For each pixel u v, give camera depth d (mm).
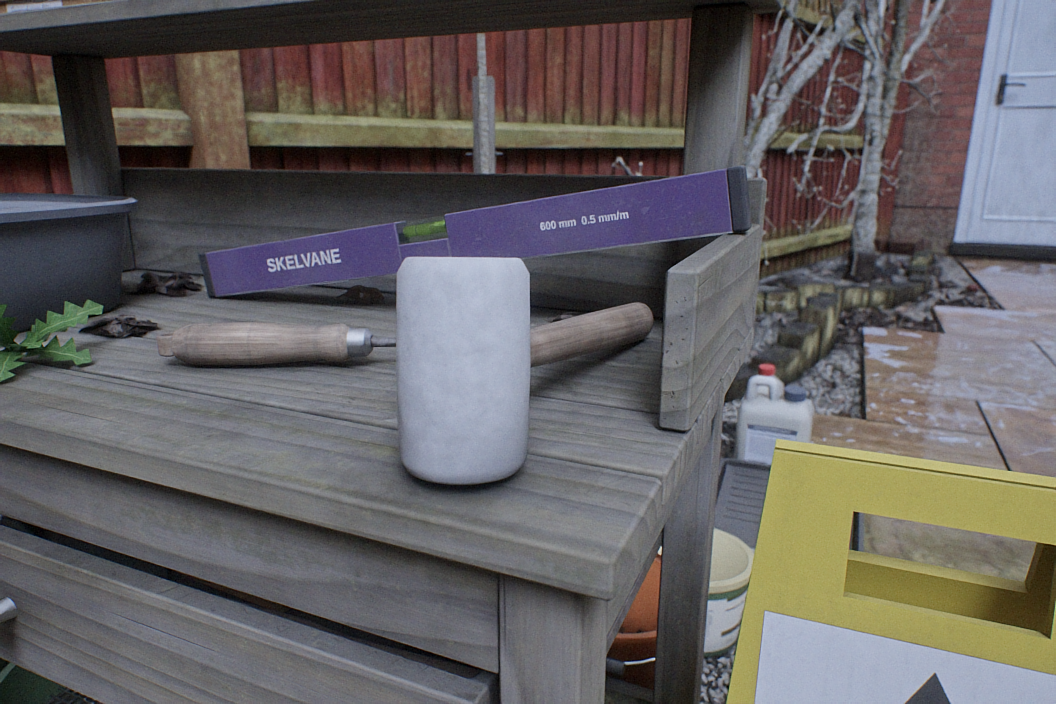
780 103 2594
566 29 2467
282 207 880
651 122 2943
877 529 1441
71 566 476
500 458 350
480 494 358
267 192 884
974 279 4211
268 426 446
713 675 1096
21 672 862
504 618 356
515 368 350
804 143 3996
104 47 849
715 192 569
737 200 563
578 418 459
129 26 702
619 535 321
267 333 548
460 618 373
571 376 544
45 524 511
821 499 457
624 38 2711
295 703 414
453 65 2147
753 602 474
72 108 921
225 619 423
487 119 1340
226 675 434
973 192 4914
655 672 774
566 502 350
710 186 570
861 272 3845
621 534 321
